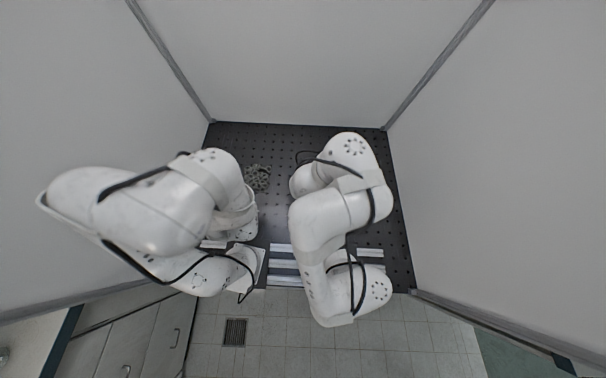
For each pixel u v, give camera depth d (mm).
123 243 138
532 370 1100
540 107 286
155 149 500
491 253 346
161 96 511
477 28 396
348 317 249
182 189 152
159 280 248
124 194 138
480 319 345
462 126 421
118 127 394
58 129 296
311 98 647
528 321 287
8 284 252
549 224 269
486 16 378
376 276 277
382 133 778
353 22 422
